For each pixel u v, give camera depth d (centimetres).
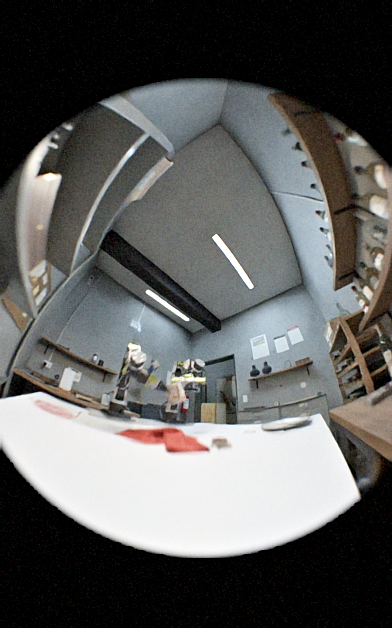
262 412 132.4
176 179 112.5
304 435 25.1
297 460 12.4
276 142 35.8
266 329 238.7
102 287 207.7
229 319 314.7
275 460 15.3
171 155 82.9
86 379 135.5
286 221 135.6
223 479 11.5
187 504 5.7
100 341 175.7
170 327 317.8
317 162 19.9
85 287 178.6
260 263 207.2
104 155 18.0
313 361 155.1
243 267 216.1
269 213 141.2
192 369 76.4
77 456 8.3
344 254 50.6
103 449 14.9
